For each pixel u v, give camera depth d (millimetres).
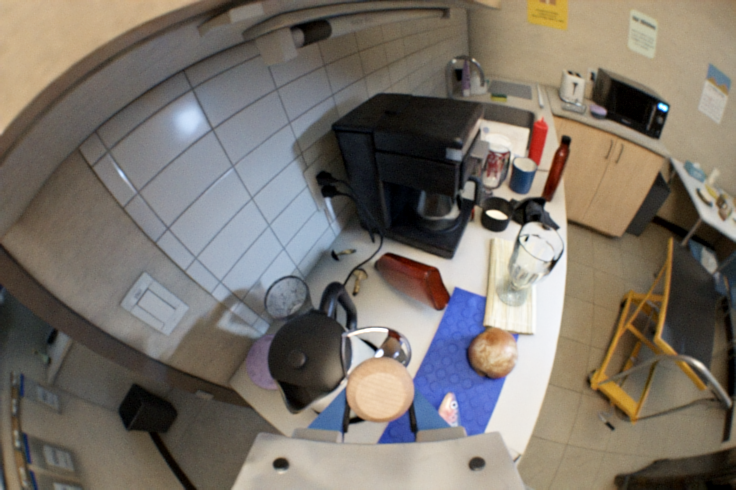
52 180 136
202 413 1218
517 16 1066
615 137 915
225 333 463
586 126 1010
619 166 1005
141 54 57
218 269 410
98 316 223
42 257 137
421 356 464
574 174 1274
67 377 617
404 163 449
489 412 357
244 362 518
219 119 326
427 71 932
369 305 562
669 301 506
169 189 293
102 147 186
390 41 635
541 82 1348
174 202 306
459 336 469
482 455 62
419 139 391
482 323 474
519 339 433
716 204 495
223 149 353
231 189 391
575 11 771
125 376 1010
